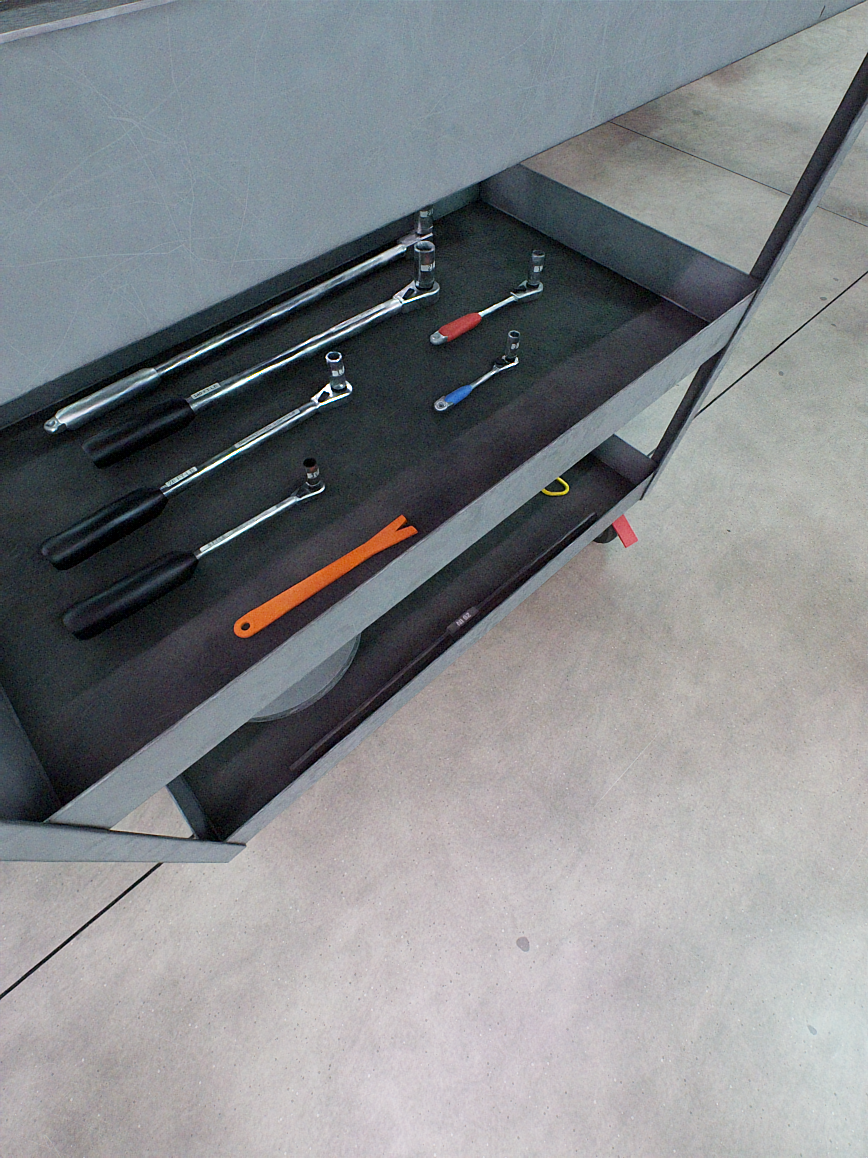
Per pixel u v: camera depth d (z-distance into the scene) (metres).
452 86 0.194
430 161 0.209
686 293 0.700
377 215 0.209
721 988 0.712
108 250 0.155
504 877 0.778
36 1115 0.652
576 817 0.818
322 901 0.763
